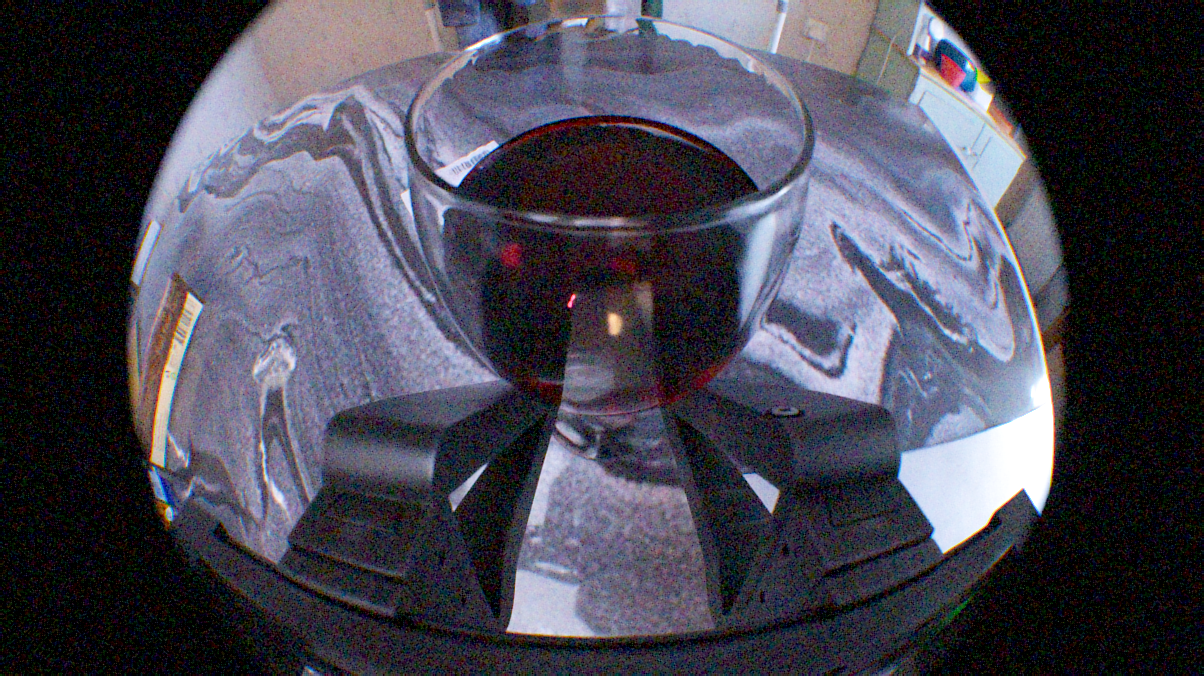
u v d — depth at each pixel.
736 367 0.198
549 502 0.173
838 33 0.881
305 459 0.177
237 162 0.318
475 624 0.052
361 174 0.267
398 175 0.262
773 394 0.067
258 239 0.248
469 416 0.056
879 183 0.261
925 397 0.187
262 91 0.926
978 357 0.196
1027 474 0.137
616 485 0.176
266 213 0.261
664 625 0.148
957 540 0.134
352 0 0.746
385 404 0.058
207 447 0.173
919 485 0.153
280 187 0.274
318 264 0.231
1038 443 0.145
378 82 0.340
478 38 0.694
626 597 0.154
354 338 0.207
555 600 0.154
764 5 0.870
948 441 0.162
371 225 0.242
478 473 0.178
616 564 0.161
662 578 0.158
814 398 0.060
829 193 0.251
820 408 0.053
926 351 0.199
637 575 0.159
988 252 0.240
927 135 0.314
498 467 0.089
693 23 1.000
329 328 0.210
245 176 0.297
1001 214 1.368
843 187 0.255
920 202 0.257
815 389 0.192
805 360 0.199
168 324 0.171
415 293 0.218
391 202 0.250
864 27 0.802
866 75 0.948
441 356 0.202
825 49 0.971
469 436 0.056
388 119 0.299
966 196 0.272
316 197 0.261
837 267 0.224
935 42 0.640
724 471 0.087
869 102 0.325
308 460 0.177
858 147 0.280
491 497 0.082
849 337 0.204
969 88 0.607
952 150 0.311
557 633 0.147
